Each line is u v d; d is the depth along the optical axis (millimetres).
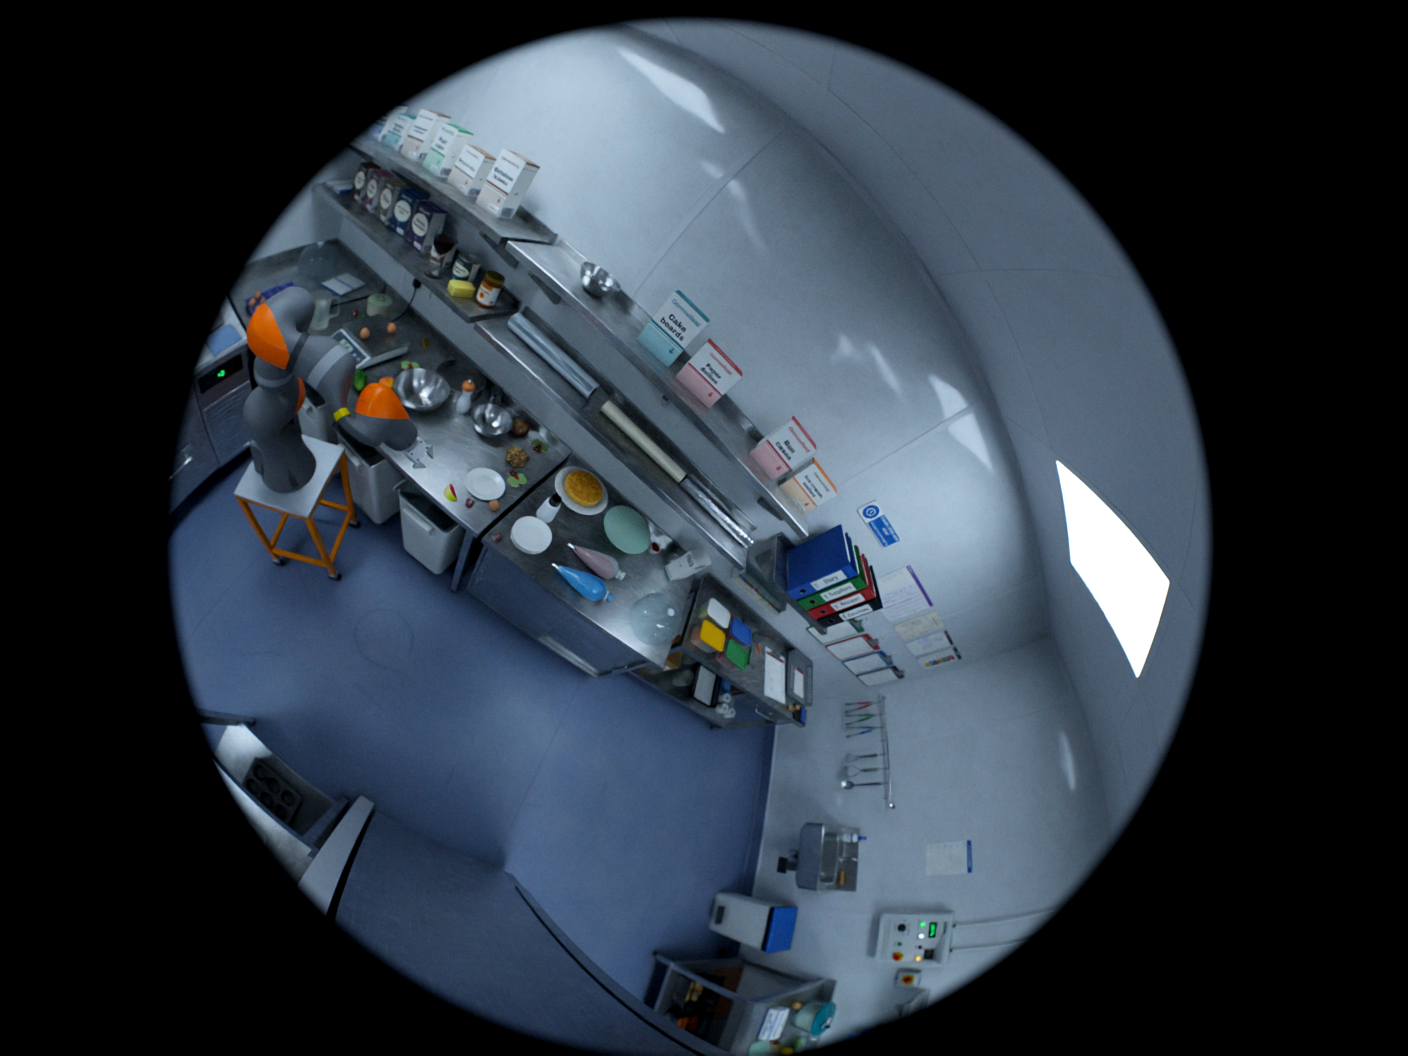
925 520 1335
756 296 966
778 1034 539
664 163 718
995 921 638
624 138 665
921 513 1319
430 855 785
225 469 812
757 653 1969
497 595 1536
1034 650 1560
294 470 734
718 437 1054
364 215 685
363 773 943
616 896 1369
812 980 958
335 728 946
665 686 2187
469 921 487
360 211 670
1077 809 755
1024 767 1182
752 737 2766
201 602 576
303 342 406
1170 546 255
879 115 298
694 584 2056
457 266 893
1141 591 398
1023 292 402
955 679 1921
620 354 1218
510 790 1383
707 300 1013
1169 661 273
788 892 1630
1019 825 977
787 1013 658
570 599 1278
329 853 352
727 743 2541
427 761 1187
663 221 857
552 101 552
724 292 982
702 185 754
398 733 1155
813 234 787
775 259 871
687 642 1613
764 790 2449
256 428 498
